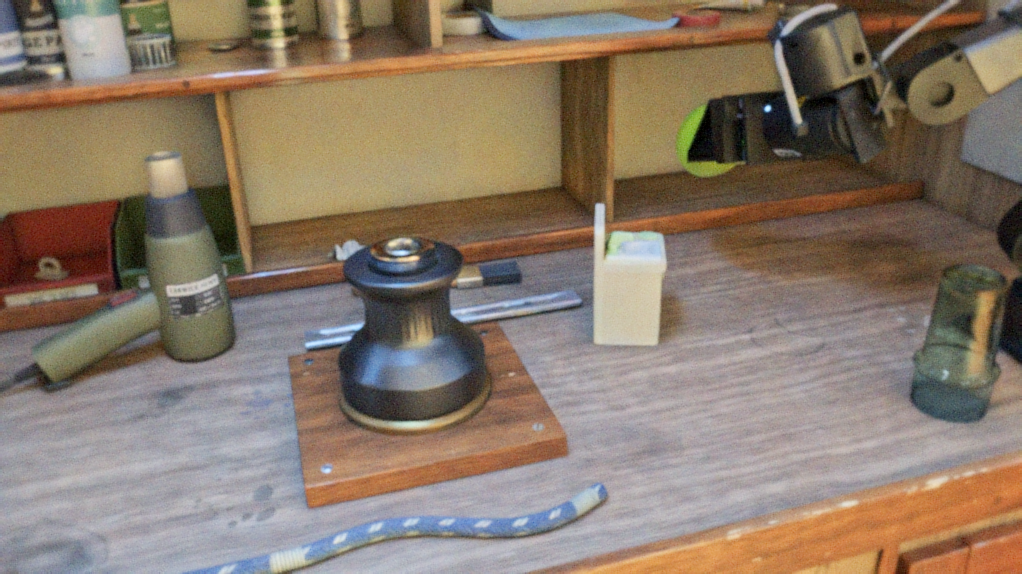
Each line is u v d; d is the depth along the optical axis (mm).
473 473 722
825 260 1096
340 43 1083
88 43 903
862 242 1145
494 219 1262
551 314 985
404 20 1119
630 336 910
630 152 1395
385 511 686
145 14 1023
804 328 936
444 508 687
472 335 785
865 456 729
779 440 754
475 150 1320
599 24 1123
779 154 897
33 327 991
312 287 1070
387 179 1298
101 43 908
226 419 811
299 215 1282
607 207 1206
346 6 1105
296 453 759
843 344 902
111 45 916
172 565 636
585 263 1110
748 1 1225
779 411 794
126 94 861
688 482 707
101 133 1158
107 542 660
